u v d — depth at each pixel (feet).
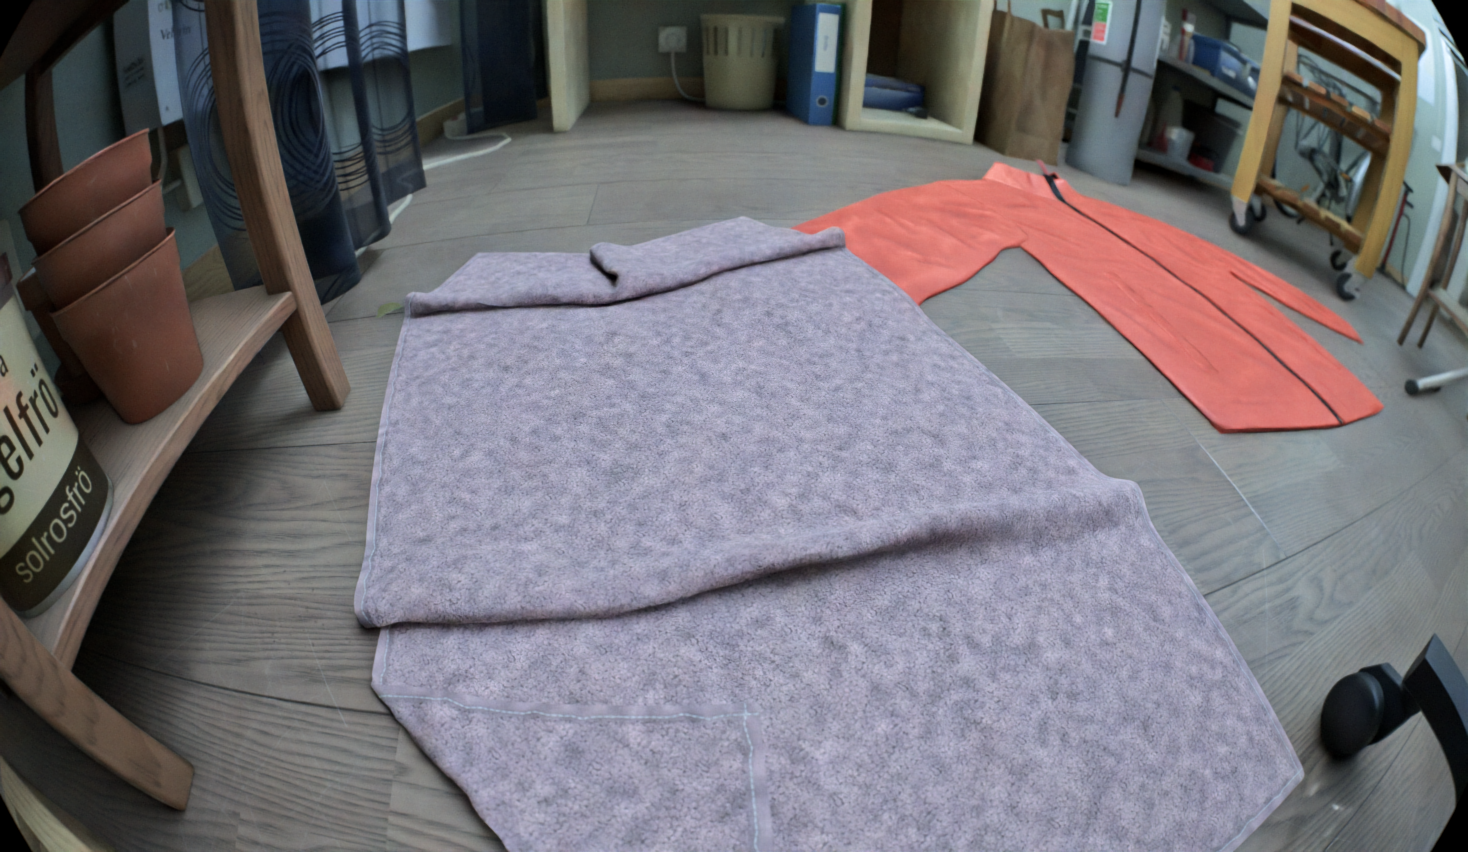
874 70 5.056
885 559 0.920
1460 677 0.248
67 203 0.353
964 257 1.977
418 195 2.628
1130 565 0.900
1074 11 4.503
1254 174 3.162
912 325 1.537
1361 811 0.374
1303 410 1.343
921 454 1.134
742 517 0.996
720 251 1.885
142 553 0.783
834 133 3.894
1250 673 0.679
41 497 0.321
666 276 1.607
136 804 0.395
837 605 0.858
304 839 0.483
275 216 0.874
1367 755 0.459
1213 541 0.948
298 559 0.855
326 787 0.554
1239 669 0.691
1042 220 2.518
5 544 0.251
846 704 0.727
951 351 1.453
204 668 0.638
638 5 4.491
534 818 0.555
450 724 0.639
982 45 3.576
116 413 0.637
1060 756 0.635
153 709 0.542
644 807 0.595
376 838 0.517
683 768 0.640
